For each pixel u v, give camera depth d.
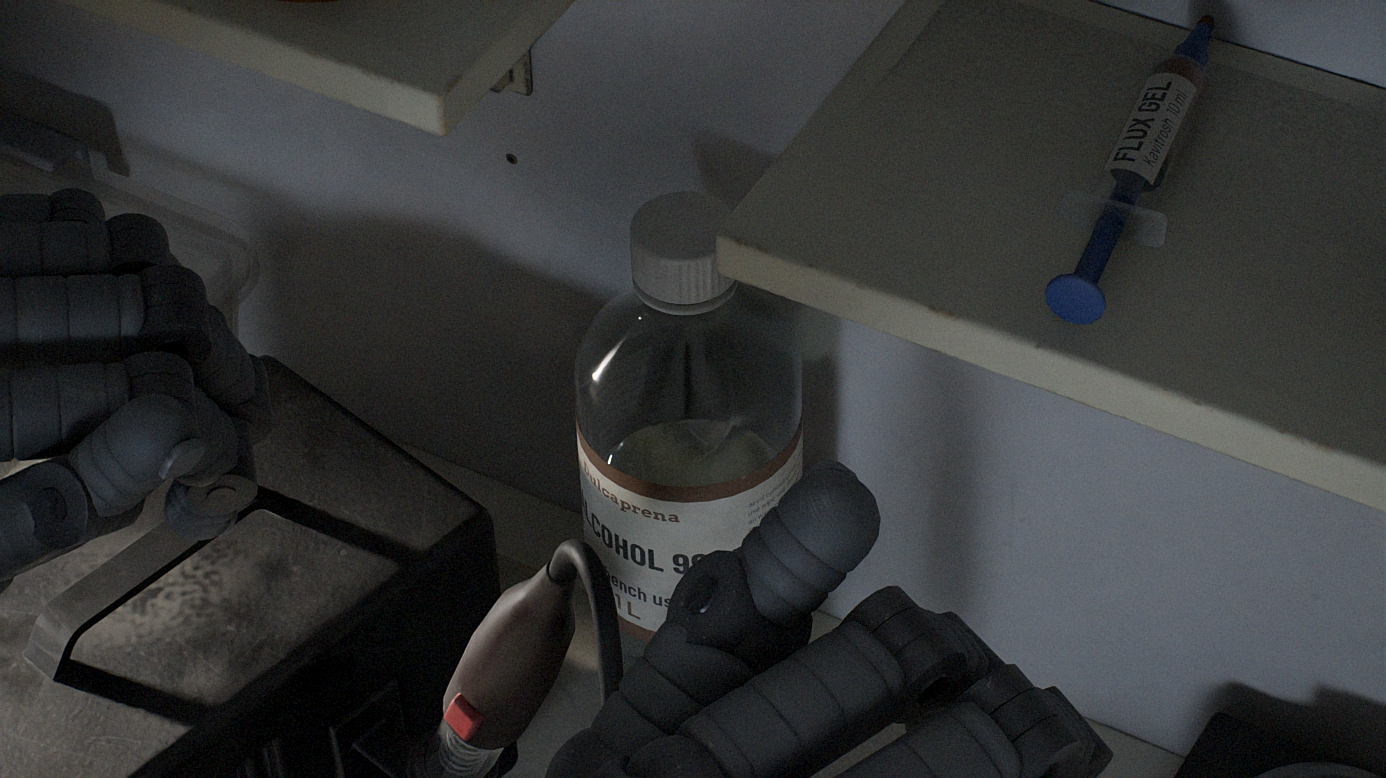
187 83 1.091
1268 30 0.810
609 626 0.730
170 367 0.524
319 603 0.912
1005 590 1.038
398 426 1.172
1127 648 1.024
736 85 0.937
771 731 0.407
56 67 1.129
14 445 0.514
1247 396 0.710
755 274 0.763
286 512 0.942
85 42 1.108
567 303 1.060
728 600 0.423
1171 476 0.953
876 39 0.823
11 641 0.902
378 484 0.951
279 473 0.955
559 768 0.429
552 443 1.124
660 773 0.399
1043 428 0.970
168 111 1.109
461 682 0.831
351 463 0.958
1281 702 1.000
